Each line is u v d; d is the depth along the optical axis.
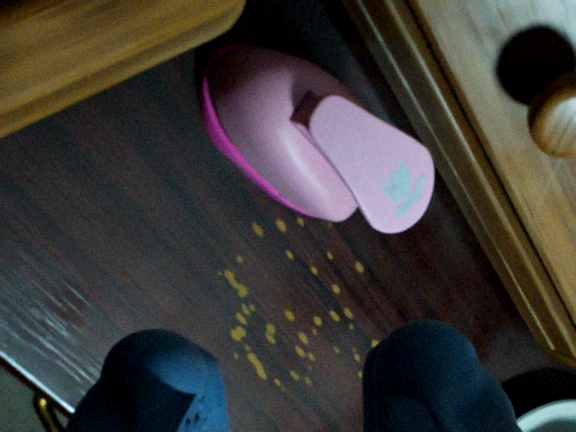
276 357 0.347
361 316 0.365
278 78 0.268
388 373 0.148
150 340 0.147
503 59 0.290
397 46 0.299
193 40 0.250
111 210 0.287
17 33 0.206
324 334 0.357
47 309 0.286
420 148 0.284
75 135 0.272
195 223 0.306
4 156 0.262
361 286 0.359
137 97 0.279
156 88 0.281
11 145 0.262
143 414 0.144
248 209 0.316
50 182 0.272
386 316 0.373
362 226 0.349
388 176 0.281
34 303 0.283
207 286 0.318
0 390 1.164
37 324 0.286
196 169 0.299
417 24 0.292
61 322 0.290
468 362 0.149
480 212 0.357
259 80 0.269
